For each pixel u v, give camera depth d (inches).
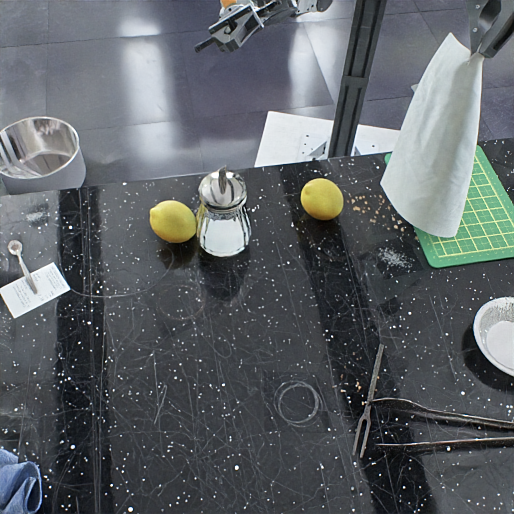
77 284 33.16
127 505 26.57
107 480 27.16
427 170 31.65
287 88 99.45
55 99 96.32
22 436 28.21
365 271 34.19
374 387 30.01
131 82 99.25
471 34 27.56
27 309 32.14
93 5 111.67
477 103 28.78
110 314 32.13
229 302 32.76
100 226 35.55
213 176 31.33
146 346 31.09
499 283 33.97
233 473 27.49
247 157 89.99
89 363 30.45
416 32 109.51
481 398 29.93
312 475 27.54
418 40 108.12
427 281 33.91
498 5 27.31
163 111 95.38
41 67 100.87
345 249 35.06
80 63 101.74
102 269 33.78
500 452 28.39
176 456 27.87
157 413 29.03
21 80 98.79
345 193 37.59
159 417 28.92
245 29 39.44
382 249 35.13
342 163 39.09
